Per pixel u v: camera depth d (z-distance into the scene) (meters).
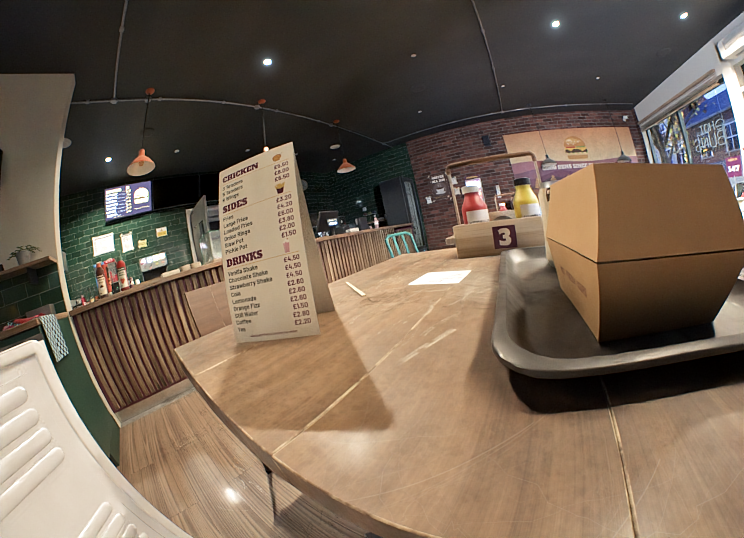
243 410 0.118
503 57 1.621
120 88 0.756
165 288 1.372
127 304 1.084
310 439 0.092
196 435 0.916
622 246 0.066
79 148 0.924
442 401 0.103
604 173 0.067
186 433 0.917
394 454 0.077
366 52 1.723
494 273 0.311
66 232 1.400
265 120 2.759
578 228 0.102
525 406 0.079
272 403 0.125
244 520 0.448
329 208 6.632
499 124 3.700
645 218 0.054
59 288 0.563
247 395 0.135
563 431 0.055
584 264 0.095
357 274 0.559
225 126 2.481
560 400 0.071
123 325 1.037
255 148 3.593
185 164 2.988
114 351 0.937
